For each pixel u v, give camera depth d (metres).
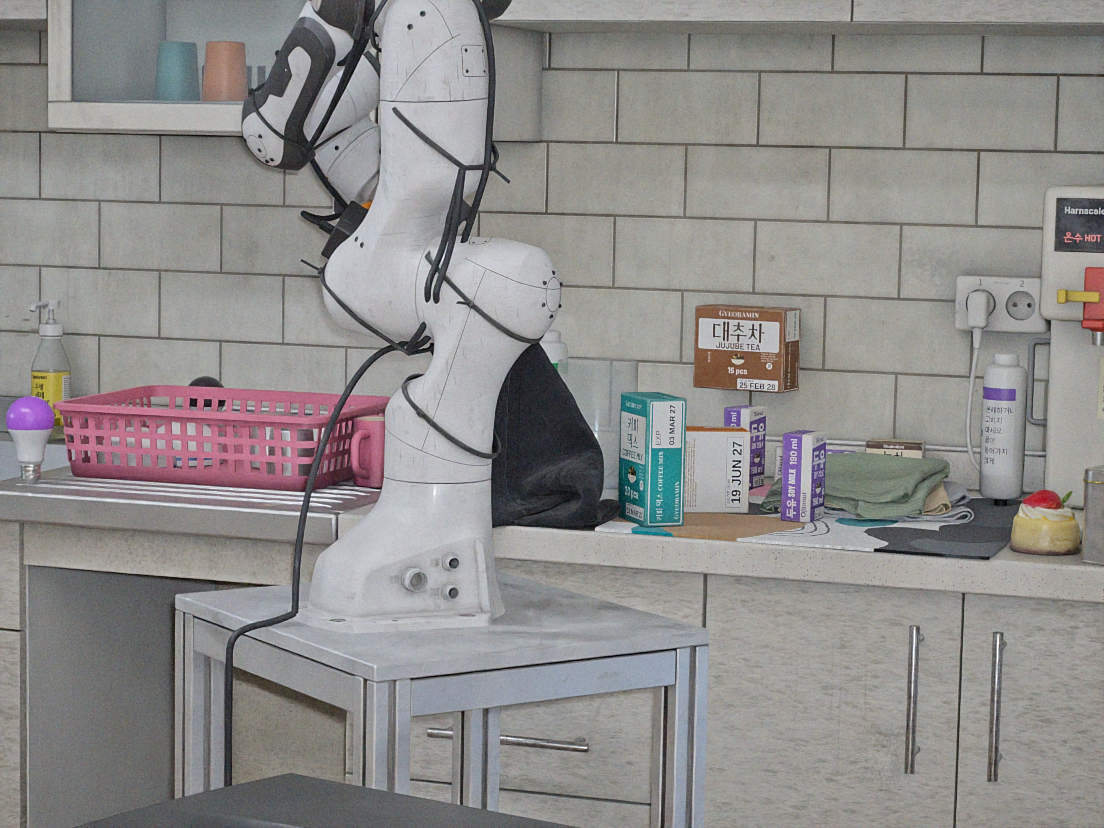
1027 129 3.350
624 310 3.550
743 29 3.333
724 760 2.980
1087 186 2.987
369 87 2.977
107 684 3.496
